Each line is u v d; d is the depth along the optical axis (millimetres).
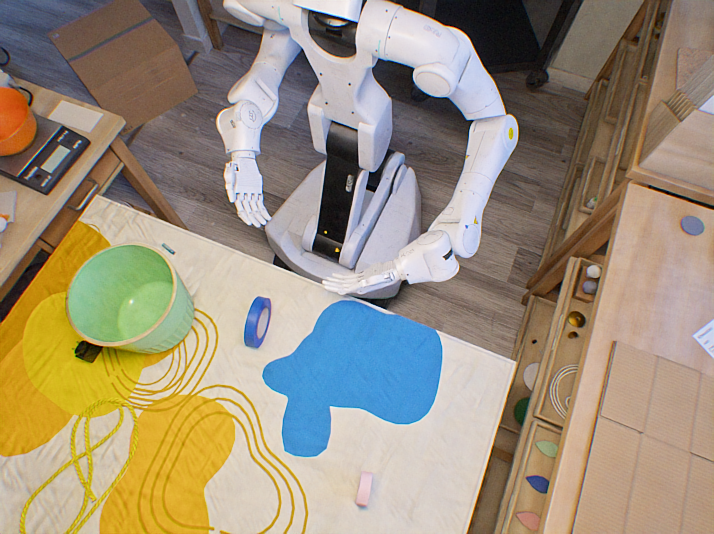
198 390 1110
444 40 877
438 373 1124
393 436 1070
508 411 1693
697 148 1090
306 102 2413
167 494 1025
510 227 2133
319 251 1636
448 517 1007
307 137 2328
